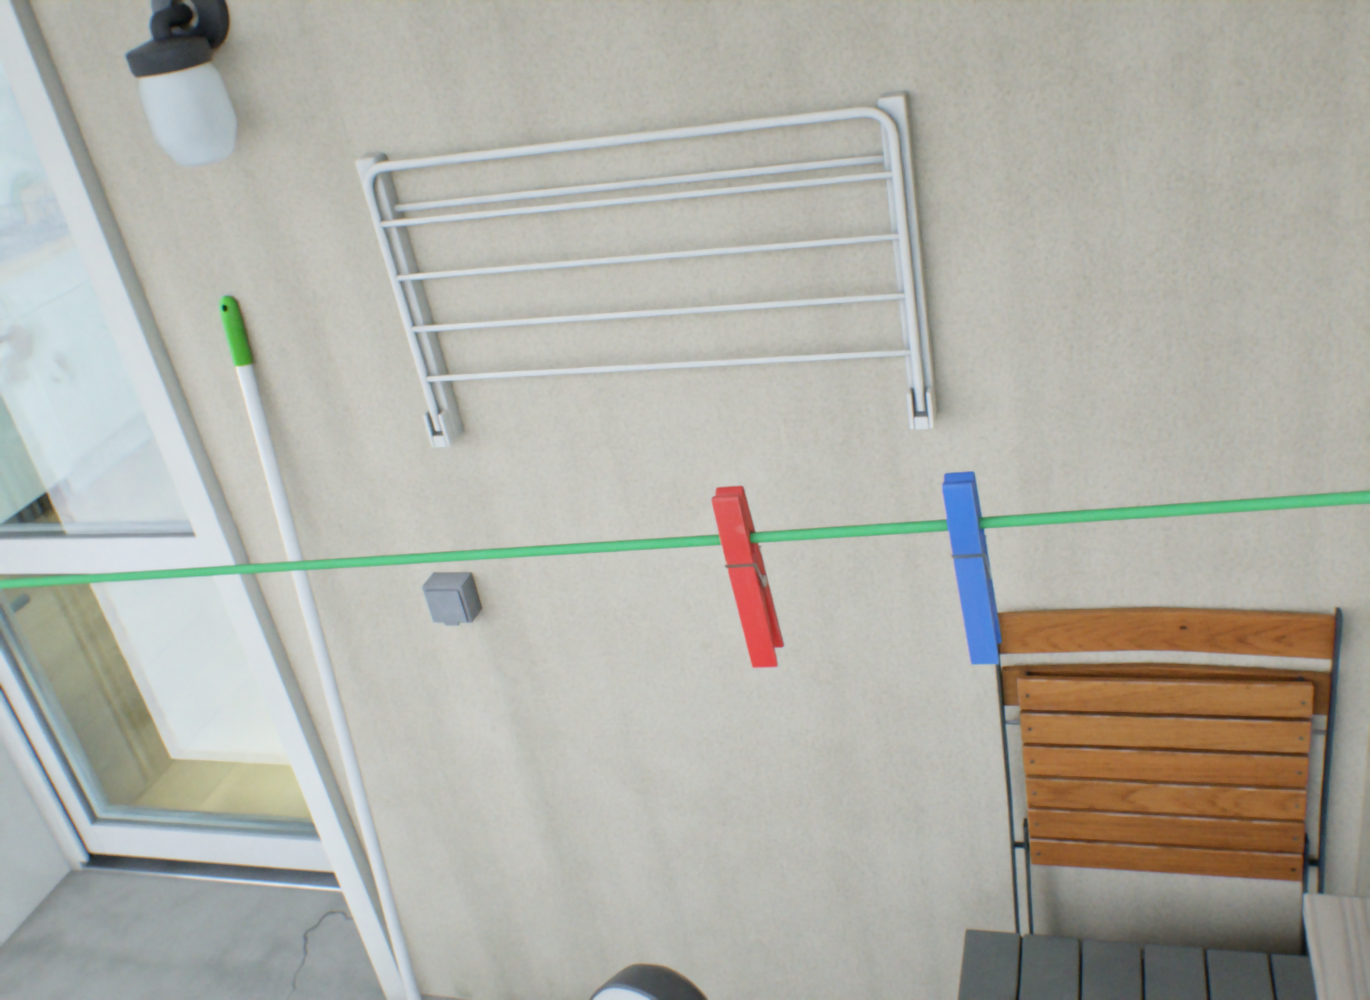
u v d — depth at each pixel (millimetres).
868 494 1701
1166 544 1624
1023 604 1722
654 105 1516
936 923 2058
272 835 2813
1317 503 389
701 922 2203
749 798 2029
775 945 2183
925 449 1646
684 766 2032
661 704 1980
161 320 1864
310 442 1904
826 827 2017
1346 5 1282
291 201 1709
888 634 1804
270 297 1795
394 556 498
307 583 1952
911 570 1742
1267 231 1407
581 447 1783
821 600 1805
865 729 1899
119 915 2866
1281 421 1507
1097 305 1496
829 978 2188
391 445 1868
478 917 2354
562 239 1633
